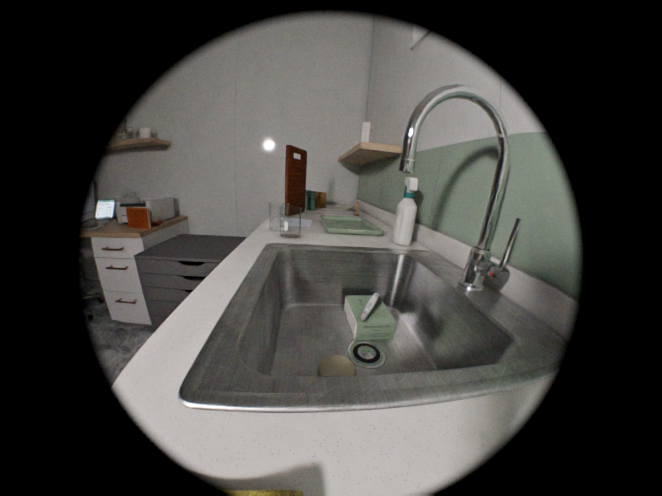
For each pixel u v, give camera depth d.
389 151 0.945
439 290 0.475
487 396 0.193
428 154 0.743
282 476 0.126
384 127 1.212
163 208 1.516
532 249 0.365
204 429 0.149
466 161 0.550
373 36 1.396
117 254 1.248
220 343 0.238
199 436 0.143
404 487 0.121
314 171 1.759
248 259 0.494
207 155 1.633
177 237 1.413
